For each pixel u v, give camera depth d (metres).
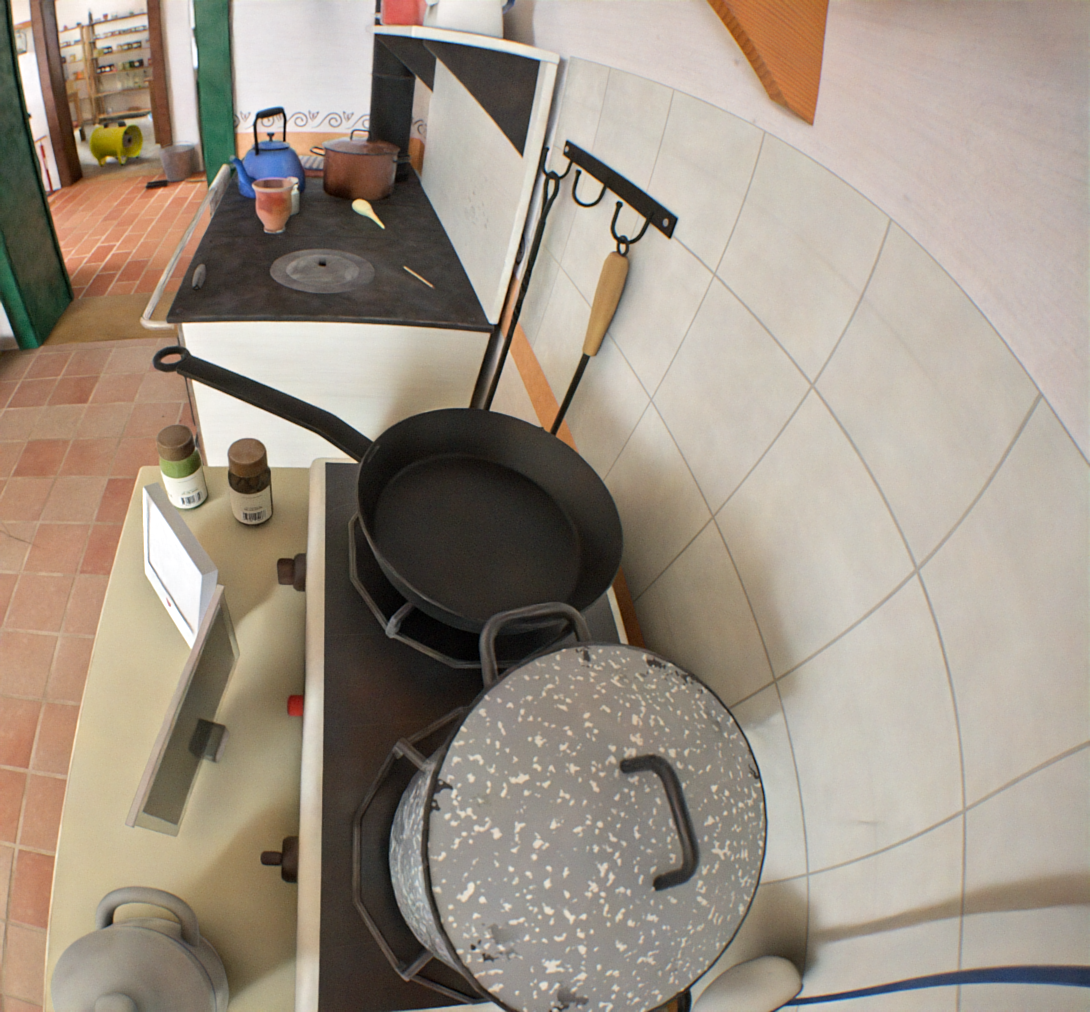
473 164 0.848
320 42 1.181
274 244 1.031
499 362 0.810
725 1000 0.160
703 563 0.375
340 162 1.136
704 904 0.149
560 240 0.606
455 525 0.432
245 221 1.119
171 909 0.284
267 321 0.860
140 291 2.462
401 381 0.974
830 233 0.182
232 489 0.518
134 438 1.811
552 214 0.617
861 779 0.173
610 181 0.449
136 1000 0.225
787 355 0.260
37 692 1.267
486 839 0.182
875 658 0.184
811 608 0.248
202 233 2.905
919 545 0.152
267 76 1.287
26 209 1.832
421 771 0.284
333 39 1.170
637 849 0.166
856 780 0.177
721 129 0.252
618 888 0.158
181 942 0.271
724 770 0.185
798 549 0.264
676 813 0.150
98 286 2.524
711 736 0.198
